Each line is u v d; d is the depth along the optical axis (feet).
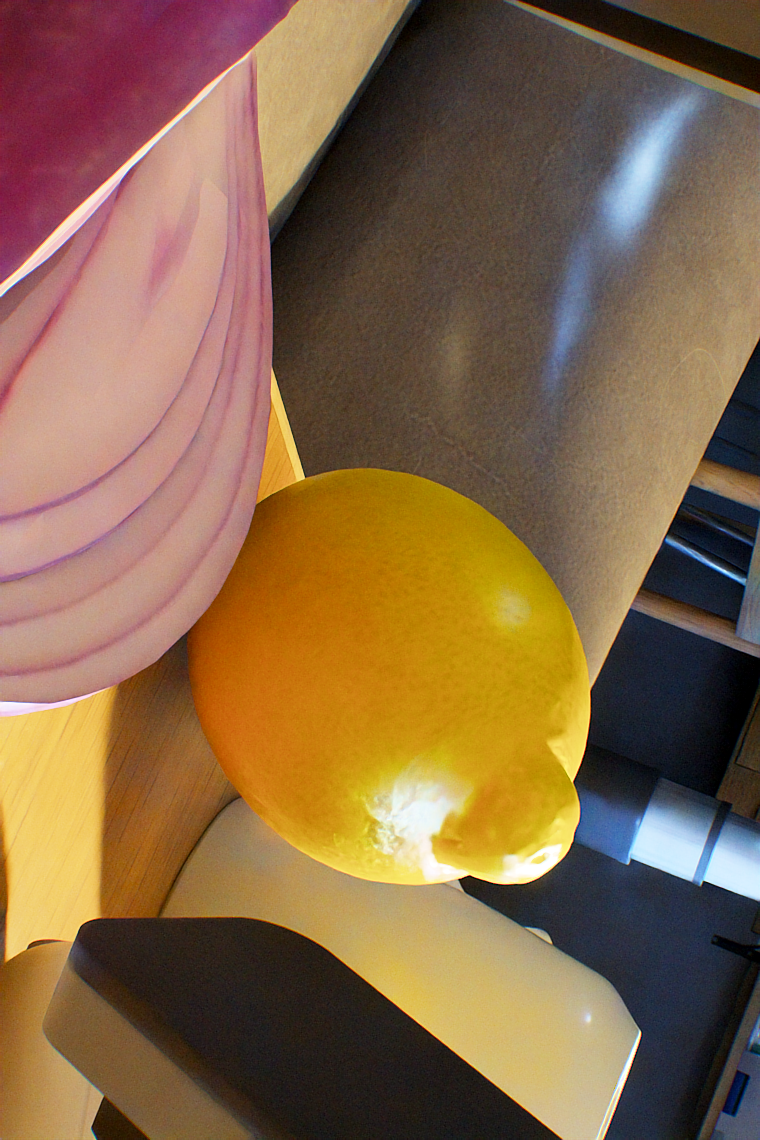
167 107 0.505
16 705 0.597
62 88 0.495
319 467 4.322
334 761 1.264
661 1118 17.652
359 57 4.272
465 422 4.344
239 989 0.507
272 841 1.634
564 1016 1.581
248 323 0.678
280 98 4.009
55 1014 0.499
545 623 1.299
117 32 0.503
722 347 4.775
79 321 0.627
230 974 0.512
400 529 1.297
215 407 0.663
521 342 4.412
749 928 18.046
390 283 4.432
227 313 0.669
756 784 17.289
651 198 4.641
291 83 4.016
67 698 0.607
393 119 4.618
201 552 0.649
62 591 0.612
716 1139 16.824
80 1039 0.493
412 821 1.271
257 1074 0.471
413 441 4.326
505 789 1.262
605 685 18.724
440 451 4.323
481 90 4.636
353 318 4.410
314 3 3.942
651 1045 17.824
